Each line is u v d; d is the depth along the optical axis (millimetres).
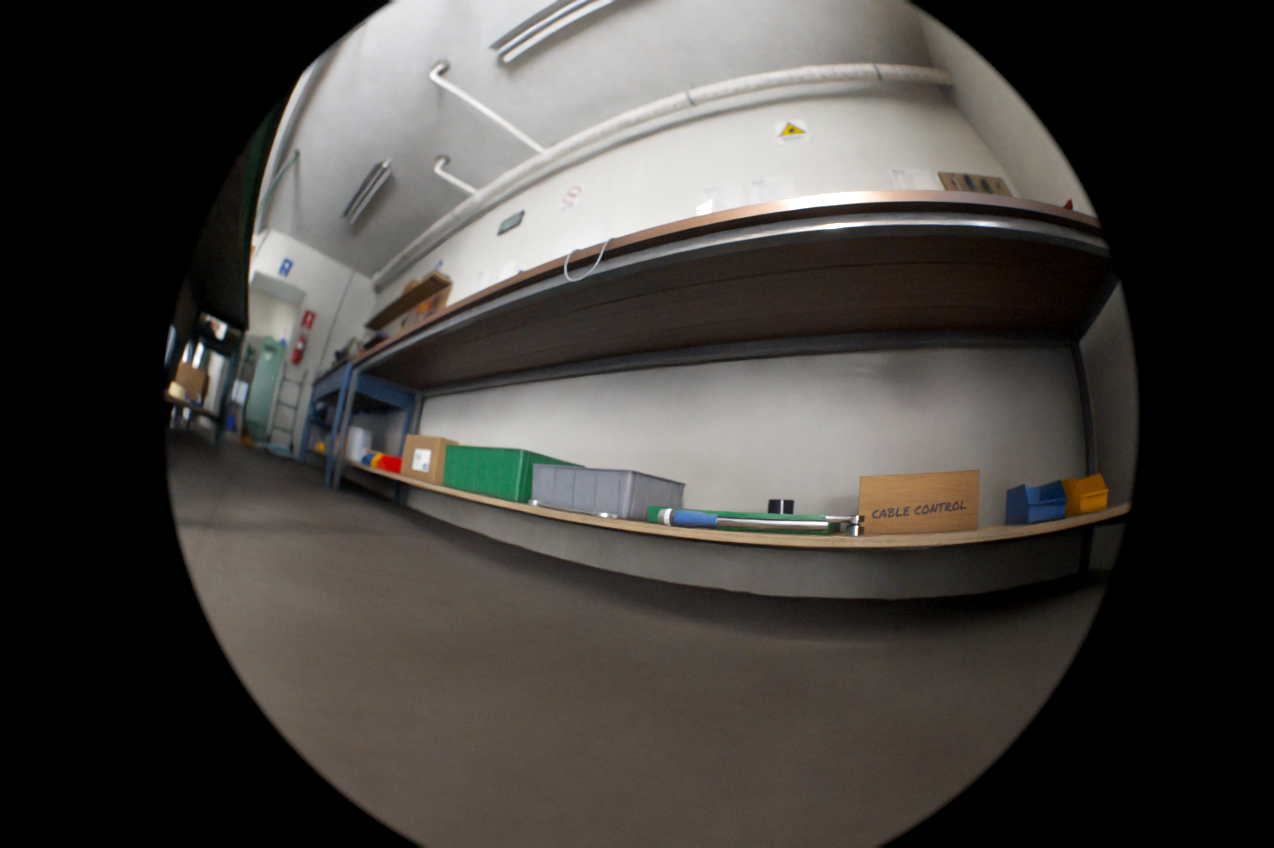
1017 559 698
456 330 1422
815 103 1509
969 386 937
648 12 1206
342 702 174
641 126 2185
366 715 178
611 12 1206
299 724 100
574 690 383
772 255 833
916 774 136
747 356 1383
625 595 1016
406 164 2365
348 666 243
